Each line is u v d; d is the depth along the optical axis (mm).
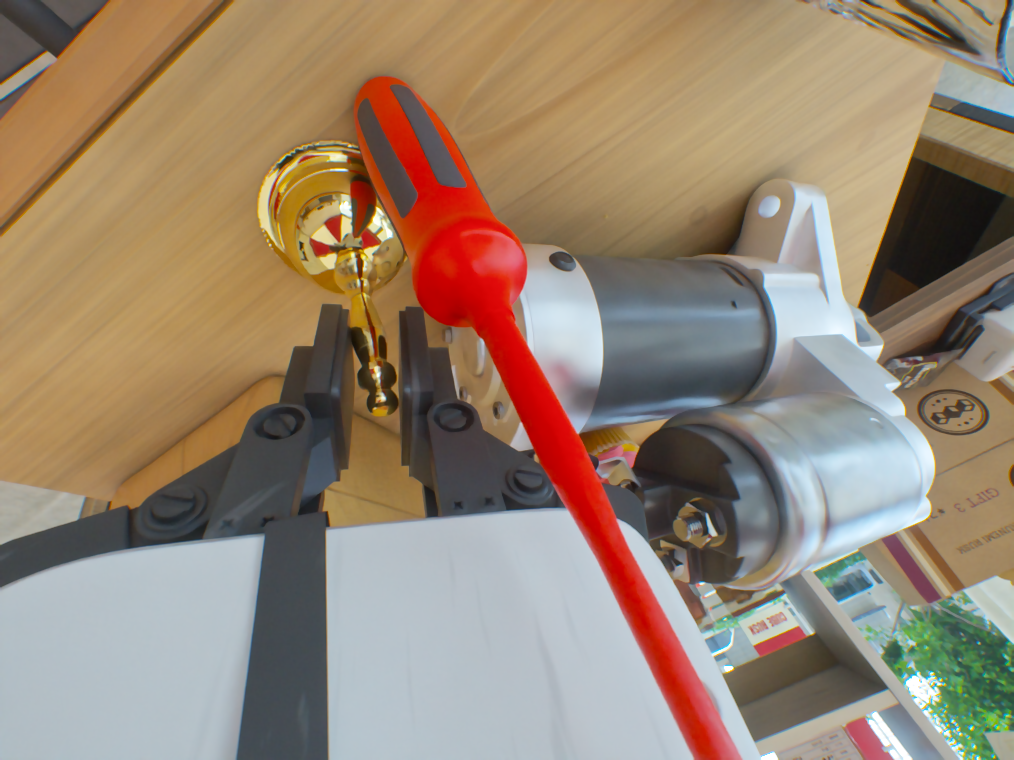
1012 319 379
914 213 546
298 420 89
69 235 142
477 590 58
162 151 134
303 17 122
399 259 161
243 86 129
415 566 59
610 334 160
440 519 67
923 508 175
